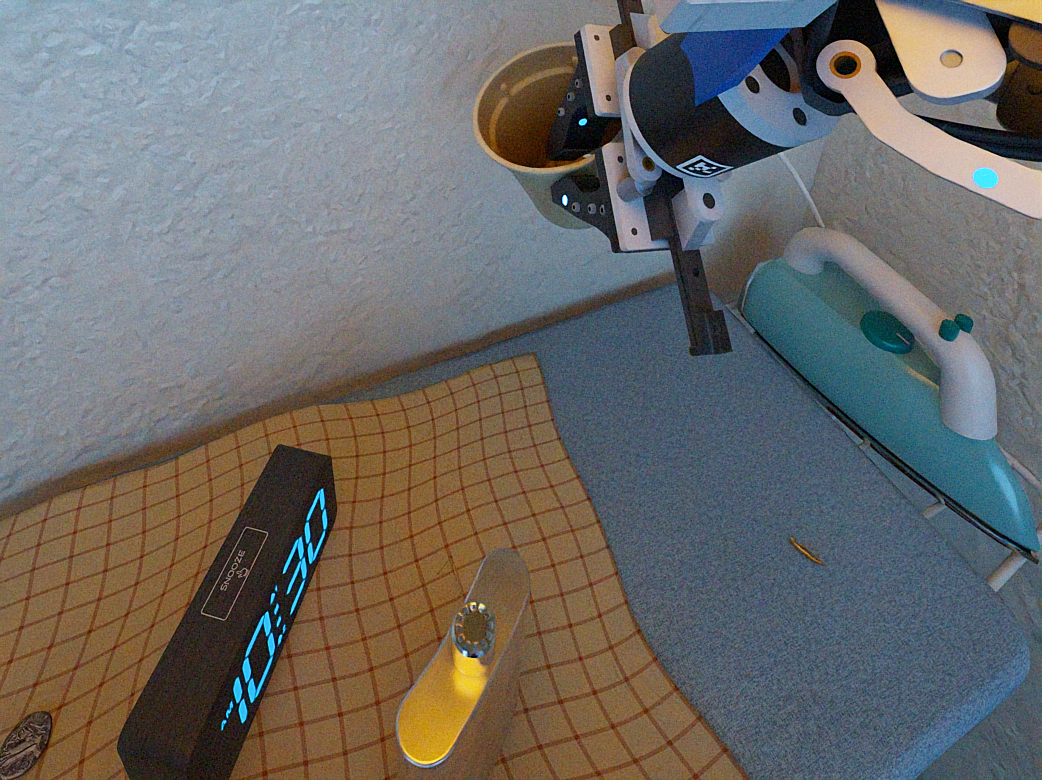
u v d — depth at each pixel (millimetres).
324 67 443
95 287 436
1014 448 574
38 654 377
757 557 435
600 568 424
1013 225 550
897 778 343
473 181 536
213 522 444
